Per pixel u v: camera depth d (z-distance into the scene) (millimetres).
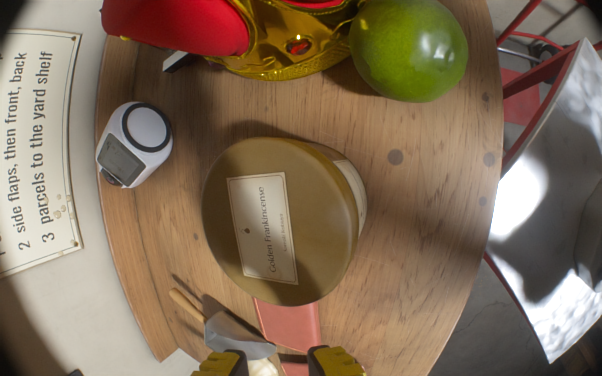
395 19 72
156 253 318
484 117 118
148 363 323
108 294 267
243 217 119
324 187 98
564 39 289
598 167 98
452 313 152
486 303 834
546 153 143
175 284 312
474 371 889
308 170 99
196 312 253
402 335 175
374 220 167
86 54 178
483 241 134
